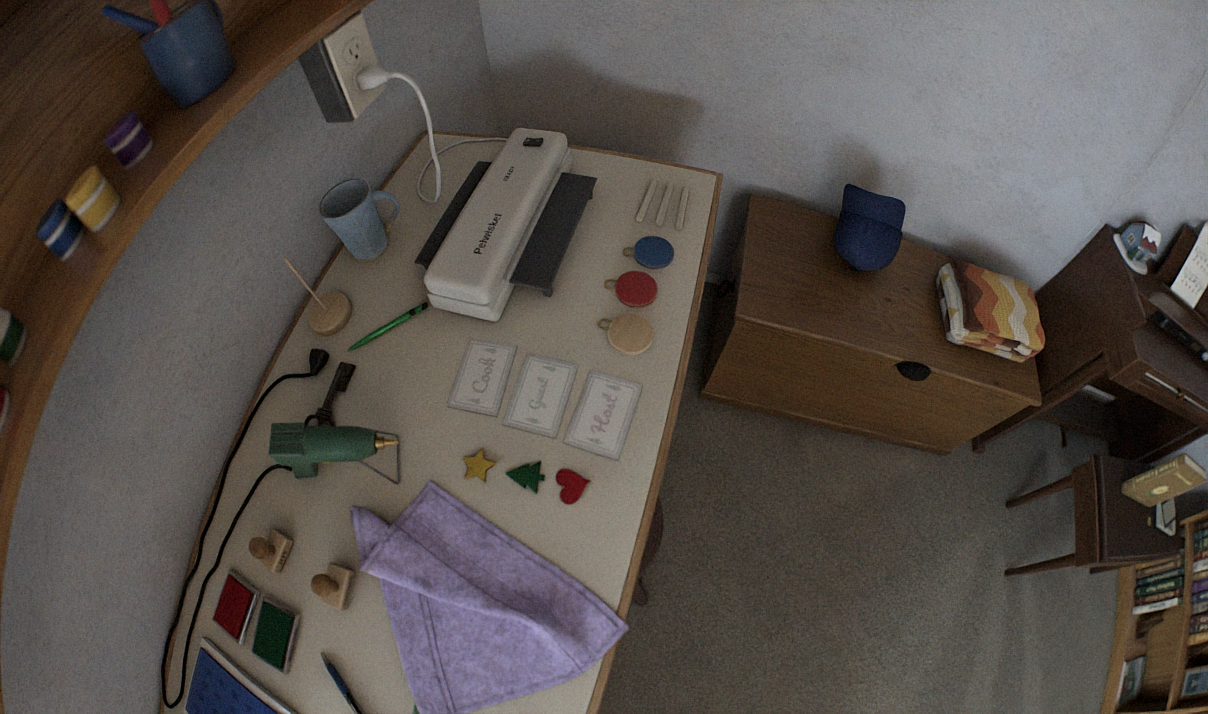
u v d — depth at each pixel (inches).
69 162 8.33
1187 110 13.53
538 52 39.41
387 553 19.22
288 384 23.95
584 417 23.17
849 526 48.16
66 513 10.53
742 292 40.11
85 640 9.98
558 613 18.72
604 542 20.44
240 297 21.59
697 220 29.34
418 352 24.92
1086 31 16.86
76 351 11.29
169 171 9.54
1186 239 21.46
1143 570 33.94
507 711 16.67
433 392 23.83
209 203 17.60
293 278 25.76
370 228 25.97
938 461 51.25
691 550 47.66
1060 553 43.12
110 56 8.18
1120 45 15.26
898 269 41.83
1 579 3.69
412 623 18.26
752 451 52.74
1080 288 34.29
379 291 26.88
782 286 40.48
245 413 23.02
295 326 25.79
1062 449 50.62
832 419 51.89
